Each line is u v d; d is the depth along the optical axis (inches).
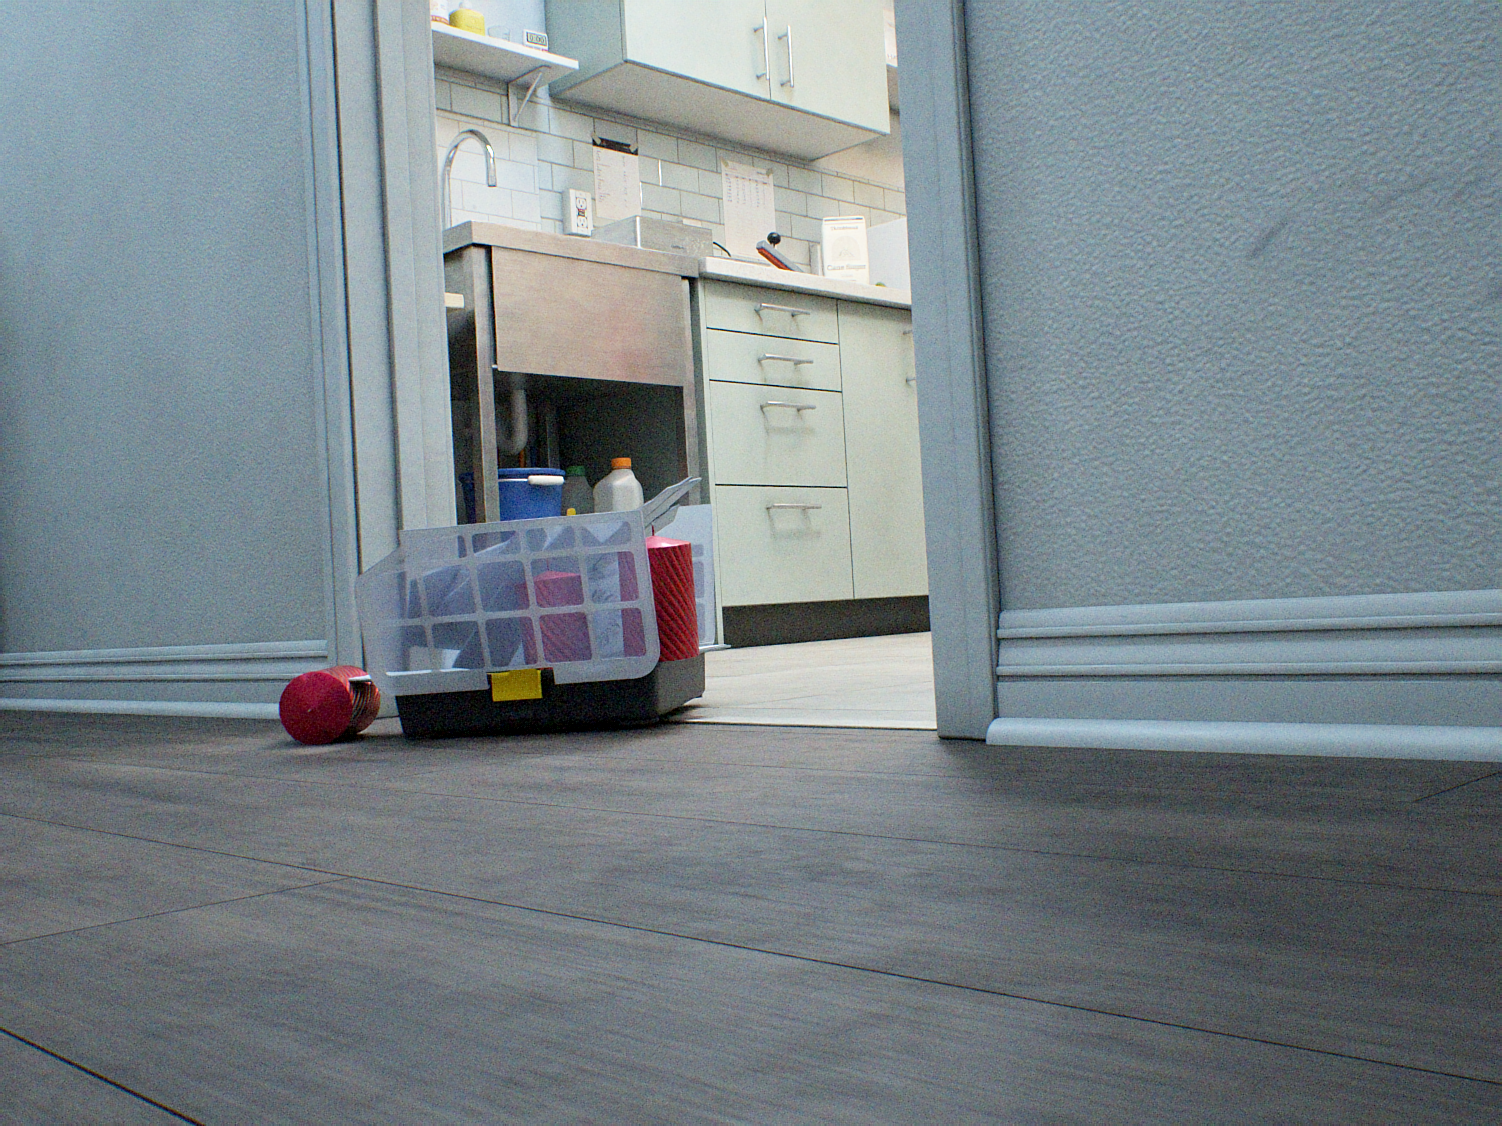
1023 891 20.66
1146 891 20.20
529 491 124.14
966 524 41.52
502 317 118.80
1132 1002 14.93
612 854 25.74
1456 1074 12.30
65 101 89.67
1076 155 39.52
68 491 90.57
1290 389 35.45
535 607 50.94
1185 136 37.26
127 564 84.46
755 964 17.36
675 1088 13.06
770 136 170.75
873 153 190.16
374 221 67.57
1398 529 33.71
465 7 141.41
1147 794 29.33
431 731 52.75
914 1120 11.93
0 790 43.09
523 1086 13.35
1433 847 22.19
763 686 74.02
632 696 51.87
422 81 69.85
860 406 150.26
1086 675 39.10
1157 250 37.88
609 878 23.46
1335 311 34.64
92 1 86.43
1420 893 19.14
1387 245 33.75
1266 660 35.58
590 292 125.39
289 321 70.39
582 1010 15.78
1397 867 20.87
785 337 143.20
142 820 34.20
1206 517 37.06
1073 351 39.71
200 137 76.75
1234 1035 13.68
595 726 54.51
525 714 51.94
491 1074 13.75
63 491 91.14
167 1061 14.76
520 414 132.95
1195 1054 13.19
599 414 145.63
